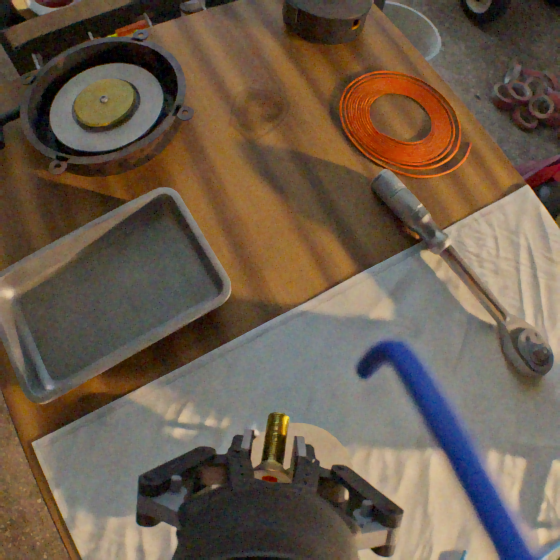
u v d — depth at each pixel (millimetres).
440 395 55
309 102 465
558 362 393
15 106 430
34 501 1018
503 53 1768
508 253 427
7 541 974
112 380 349
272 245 404
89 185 406
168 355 361
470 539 332
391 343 66
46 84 409
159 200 384
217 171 424
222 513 138
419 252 416
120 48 430
